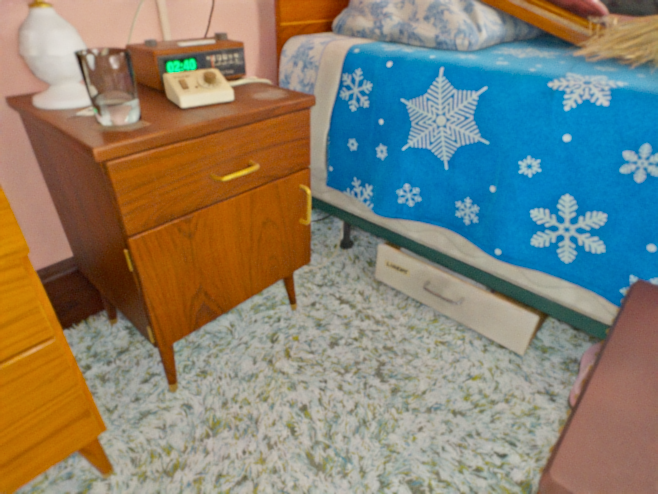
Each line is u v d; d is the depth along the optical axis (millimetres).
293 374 963
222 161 724
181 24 1001
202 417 873
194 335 1065
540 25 1028
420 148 926
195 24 1026
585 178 737
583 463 367
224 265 823
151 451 806
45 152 777
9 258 368
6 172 853
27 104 733
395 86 927
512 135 789
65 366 557
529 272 908
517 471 785
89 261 887
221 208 762
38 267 970
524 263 857
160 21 958
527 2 1254
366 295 1213
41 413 557
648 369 457
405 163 959
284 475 772
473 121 834
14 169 862
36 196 911
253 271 894
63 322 1048
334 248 1418
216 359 1000
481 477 782
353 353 1025
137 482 753
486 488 760
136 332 1070
